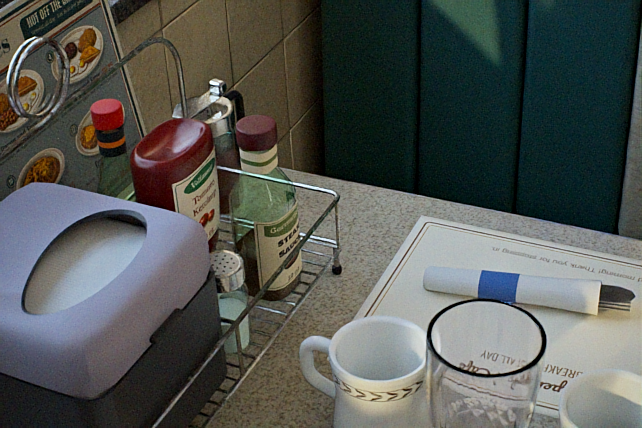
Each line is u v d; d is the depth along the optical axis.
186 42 1.427
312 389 1.016
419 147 1.728
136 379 0.827
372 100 1.718
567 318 1.079
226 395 0.964
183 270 0.860
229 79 1.553
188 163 0.959
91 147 1.109
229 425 0.983
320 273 1.100
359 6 1.650
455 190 1.733
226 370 0.968
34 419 0.831
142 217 0.893
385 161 1.761
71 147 1.083
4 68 0.994
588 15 1.510
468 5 1.577
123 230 0.917
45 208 0.909
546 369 1.021
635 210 1.620
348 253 1.184
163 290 0.838
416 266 1.159
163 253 0.850
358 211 1.247
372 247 1.191
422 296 1.118
